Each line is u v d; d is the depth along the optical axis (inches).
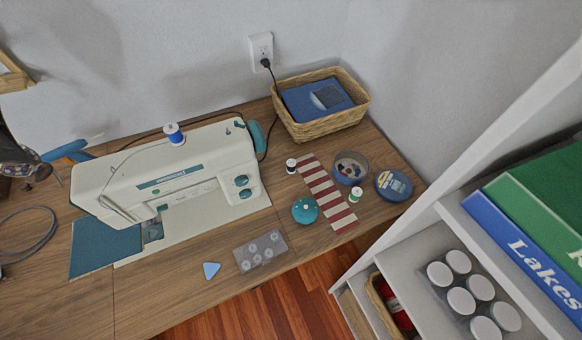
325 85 34.69
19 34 21.33
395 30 26.91
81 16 22.02
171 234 25.34
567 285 10.20
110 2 22.08
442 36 22.42
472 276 21.30
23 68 23.16
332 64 38.72
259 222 26.26
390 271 22.92
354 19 32.29
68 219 26.12
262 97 37.86
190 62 29.04
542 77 7.75
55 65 23.94
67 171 29.51
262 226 26.01
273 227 25.97
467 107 22.54
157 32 25.28
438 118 25.74
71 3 21.15
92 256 23.97
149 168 19.00
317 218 26.63
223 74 32.06
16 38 21.44
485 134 9.88
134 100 29.69
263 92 37.19
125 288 22.46
